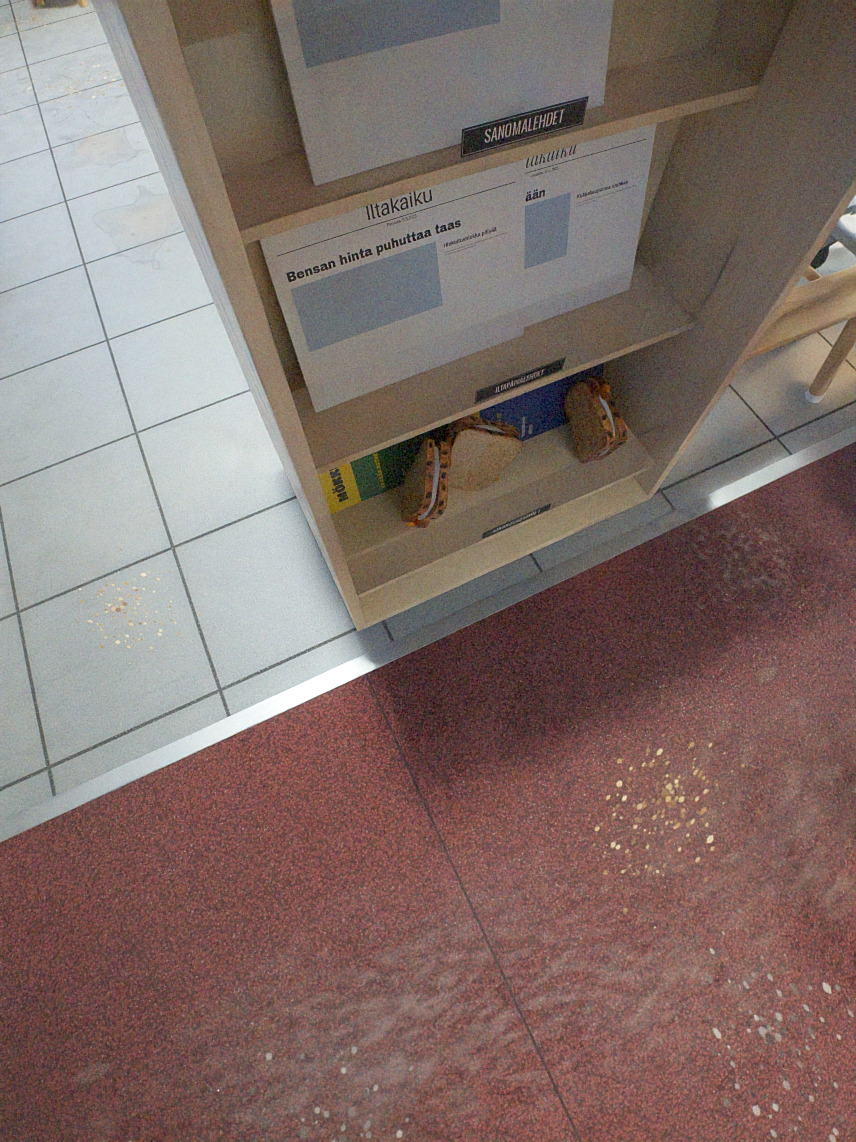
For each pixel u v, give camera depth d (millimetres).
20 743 897
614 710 913
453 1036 737
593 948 778
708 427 1140
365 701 922
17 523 1064
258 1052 731
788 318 833
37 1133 691
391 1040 736
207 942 784
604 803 856
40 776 877
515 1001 753
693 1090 708
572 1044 732
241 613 986
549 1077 717
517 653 953
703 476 1093
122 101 1676
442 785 869
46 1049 730
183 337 1254
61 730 906
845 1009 740
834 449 1116
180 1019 746
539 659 948
